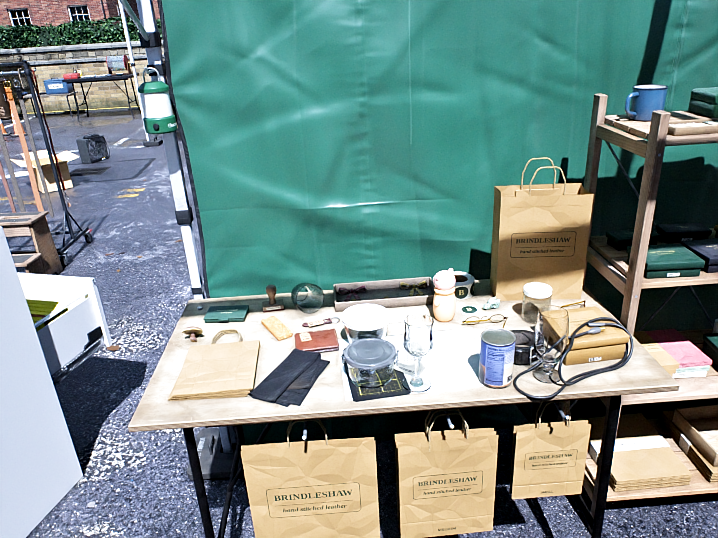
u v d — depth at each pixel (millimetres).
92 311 2222
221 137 1718
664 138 1288
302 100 1682
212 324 1617
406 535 1471
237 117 1694
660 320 2059
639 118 1496
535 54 1667
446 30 1623
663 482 1755
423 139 1738
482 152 1777
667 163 1820
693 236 1659
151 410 1270
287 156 1743
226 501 1664
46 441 1978
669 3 1617
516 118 1728
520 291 1639
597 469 1729
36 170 5894
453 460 1380
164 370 1414
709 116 1492
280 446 1378
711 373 1684
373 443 1367
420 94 1687
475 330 1511
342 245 1870
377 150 1754
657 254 1493
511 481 1464
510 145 1761
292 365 1386
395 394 1271
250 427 2166
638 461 1809
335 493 1425
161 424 1227
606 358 1349
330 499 1432
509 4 1600
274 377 1338
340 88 1670
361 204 1813
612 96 1719
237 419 1232
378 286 1757
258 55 1631
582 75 1686
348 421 2186
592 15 1625
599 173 1825
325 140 1723
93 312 2228
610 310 2027
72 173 6765
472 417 2194
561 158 1795
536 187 1622
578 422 1390
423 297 1643
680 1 1619
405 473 1386
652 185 1332
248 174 1759
